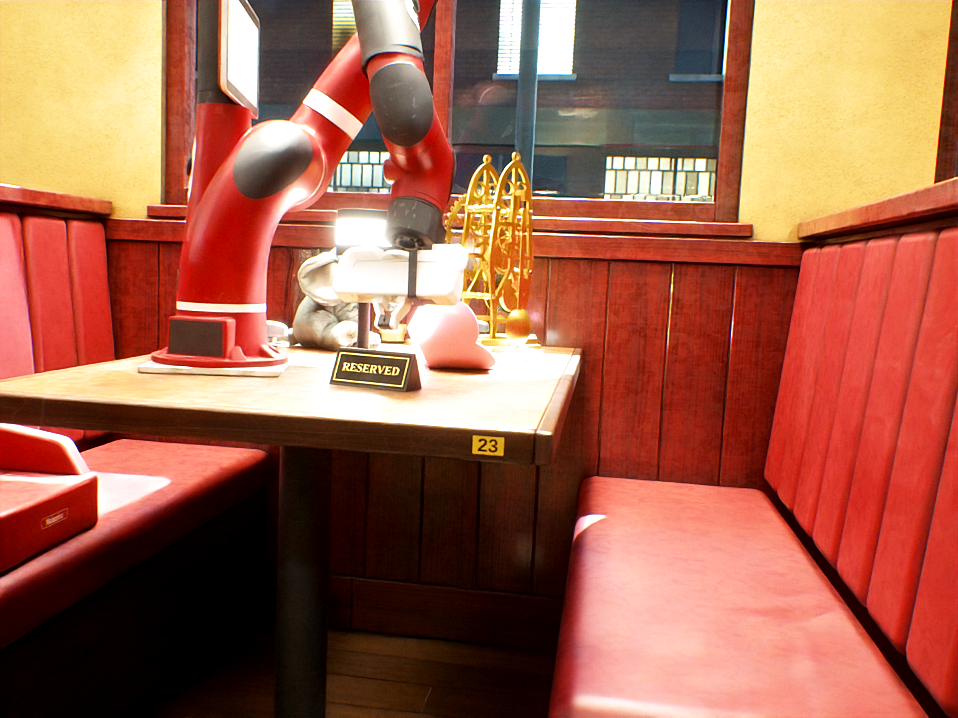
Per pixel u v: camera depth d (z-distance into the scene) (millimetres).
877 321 1345
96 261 2164
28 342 1903
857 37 1894
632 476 2064
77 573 1385
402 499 2165
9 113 2244
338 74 1493
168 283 2211
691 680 1021
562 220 2024
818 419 1588
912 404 1138
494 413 1056
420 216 1283
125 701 1594
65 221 2072
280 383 1239
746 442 2012
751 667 1063
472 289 1734
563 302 2050
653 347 2026
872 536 1224
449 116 2103
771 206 1958
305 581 1262
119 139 2201
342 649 2106
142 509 1627
